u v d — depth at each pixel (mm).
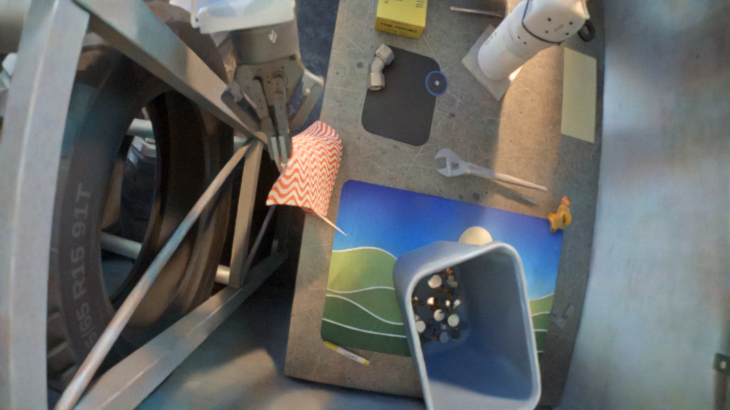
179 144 863
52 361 312
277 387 766
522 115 801
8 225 192
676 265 514
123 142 1540
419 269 502
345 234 719
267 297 1447
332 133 796
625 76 719
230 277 866
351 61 803
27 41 196
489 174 768
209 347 877
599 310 720
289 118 422
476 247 506
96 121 334
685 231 503
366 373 781
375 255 787
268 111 405
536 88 803
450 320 758
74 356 332
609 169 762
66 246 308
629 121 699
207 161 756
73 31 223
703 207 467
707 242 449
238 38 341
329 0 1704
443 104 801
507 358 590
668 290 523
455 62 804
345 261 787
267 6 286
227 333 996
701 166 480
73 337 326
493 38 697
